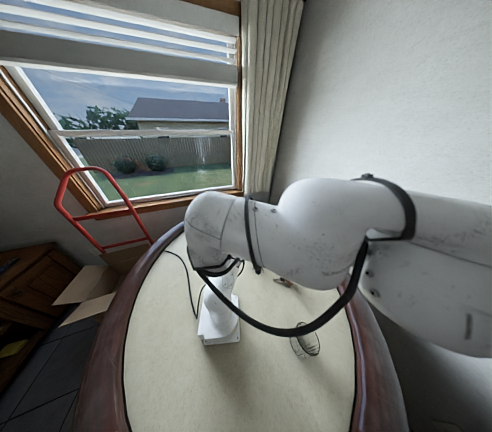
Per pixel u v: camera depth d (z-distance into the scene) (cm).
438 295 7.9
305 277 10.4
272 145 100.0
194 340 39.5
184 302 48.5
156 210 109.0
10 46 50.1
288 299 49.1
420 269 8.7
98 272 87.0
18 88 61.3
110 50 58.1
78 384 70.8
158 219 115.7
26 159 69.6
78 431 26.1
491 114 30.9
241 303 48.1
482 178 33.1
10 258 81.8
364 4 48.6
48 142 69.9
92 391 30.0
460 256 7.7
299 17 67.0
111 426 26.7
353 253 9.5
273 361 35.7
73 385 70.5
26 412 63.9
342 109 61.4
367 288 11.0
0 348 77.2
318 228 9.4
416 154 42.6
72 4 50.2
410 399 54.6
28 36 50.1
